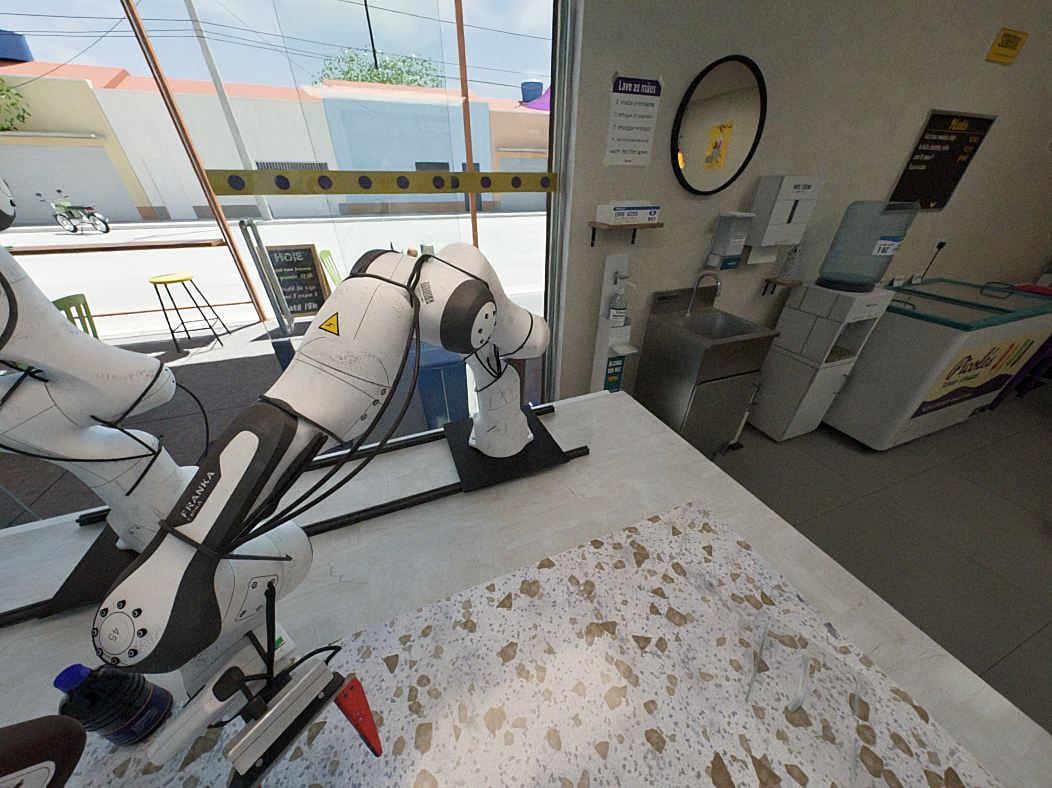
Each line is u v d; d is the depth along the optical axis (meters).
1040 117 2.060
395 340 0.388
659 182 1.448
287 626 0.599
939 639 1.283
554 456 0.931
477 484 0.845
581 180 1.336
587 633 0.588
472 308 0.431
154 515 0.666
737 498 0.841
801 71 1.417
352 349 0.359
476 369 0.811
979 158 2.058
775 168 1.608
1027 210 2.523
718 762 0.458
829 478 1.978
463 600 0.635
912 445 2.225
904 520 1.733
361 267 0.447
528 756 0.463
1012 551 1.588
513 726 0.488
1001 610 1.369
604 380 1.703
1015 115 1.978
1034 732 0.484
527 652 0.565
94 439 0.595
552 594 0.644
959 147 1.947
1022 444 2.234
